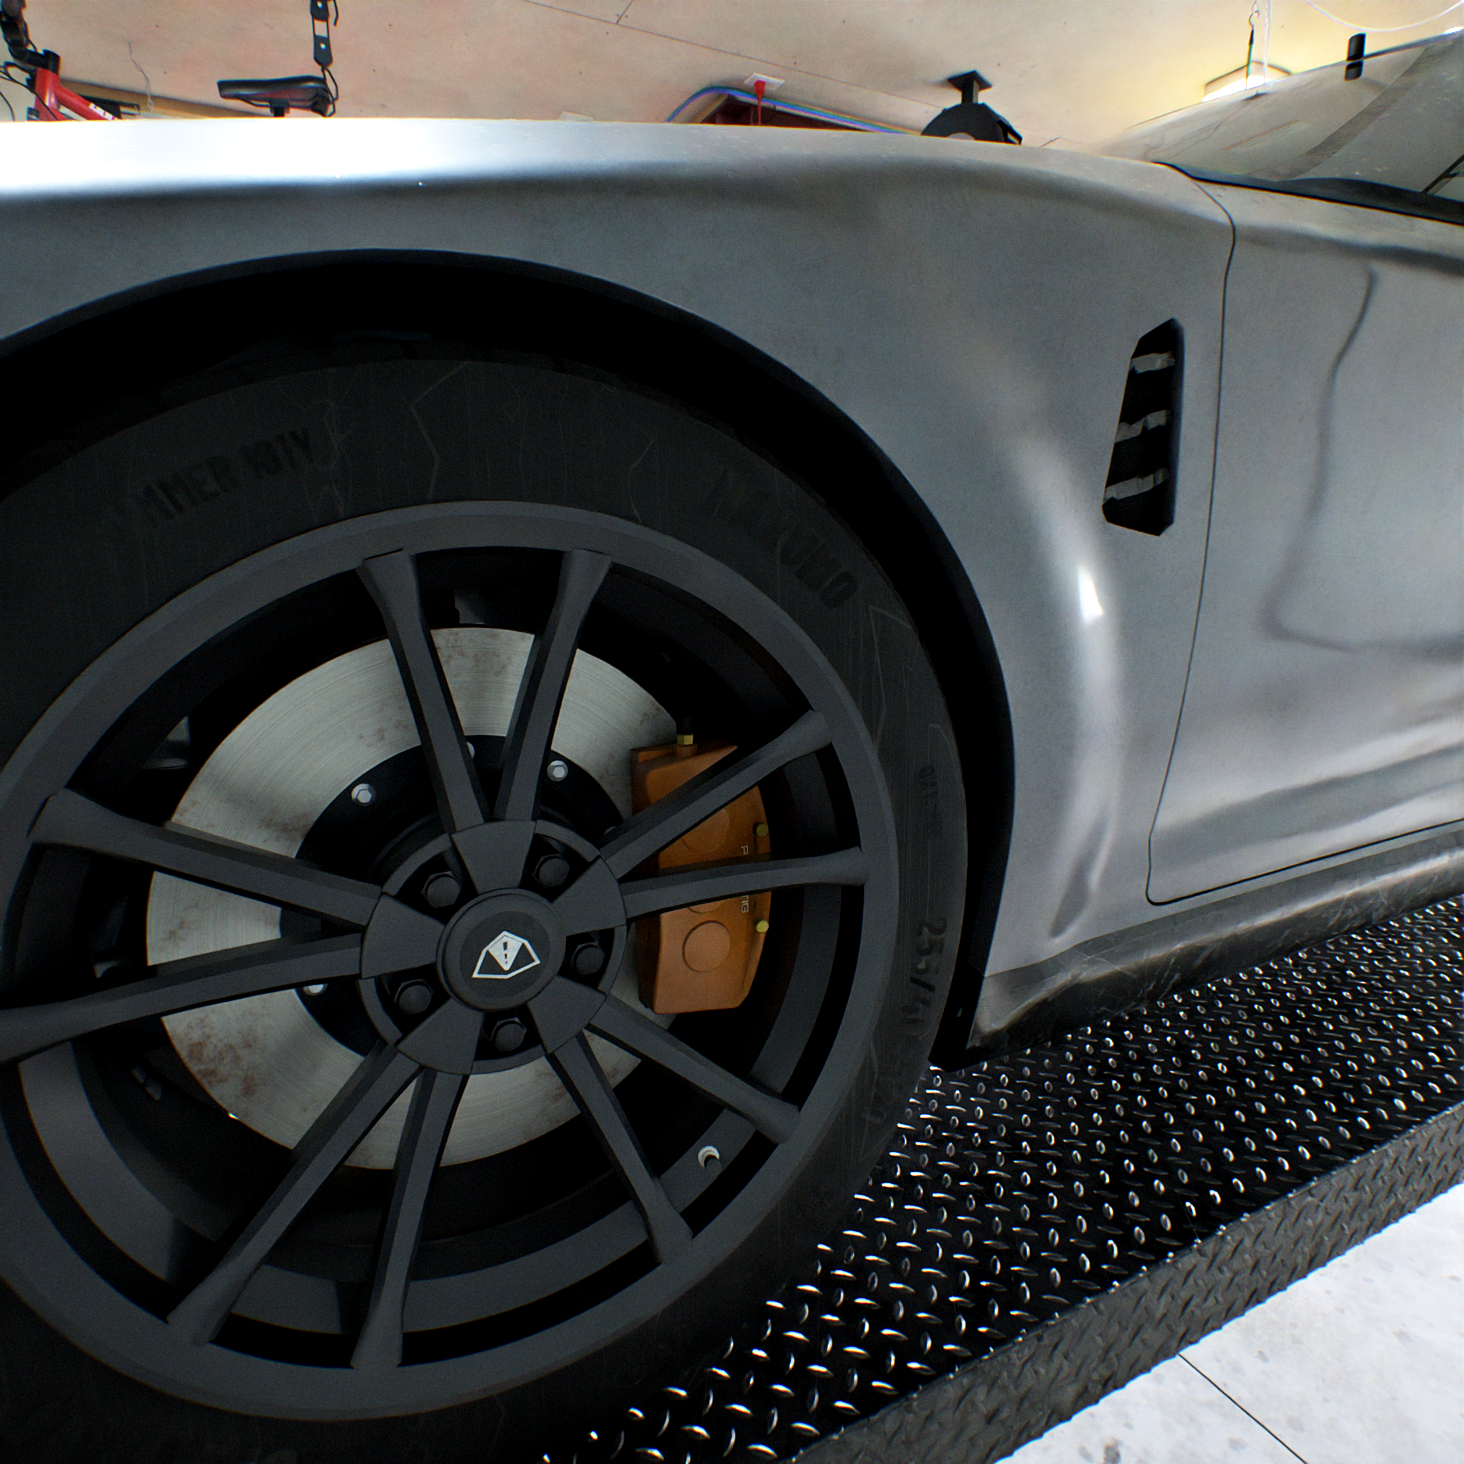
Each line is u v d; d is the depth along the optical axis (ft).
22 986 1.489
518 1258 2.052
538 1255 2.066
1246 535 2.602
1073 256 2.142
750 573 1.862
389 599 1.586
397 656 1.651
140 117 9.409
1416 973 4.268
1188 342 2.364
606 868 1.975
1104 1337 2.517
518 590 3.093
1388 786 3.405
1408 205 3.205
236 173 1.349
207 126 1.544
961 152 2.125
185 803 1.821
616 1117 2.056
